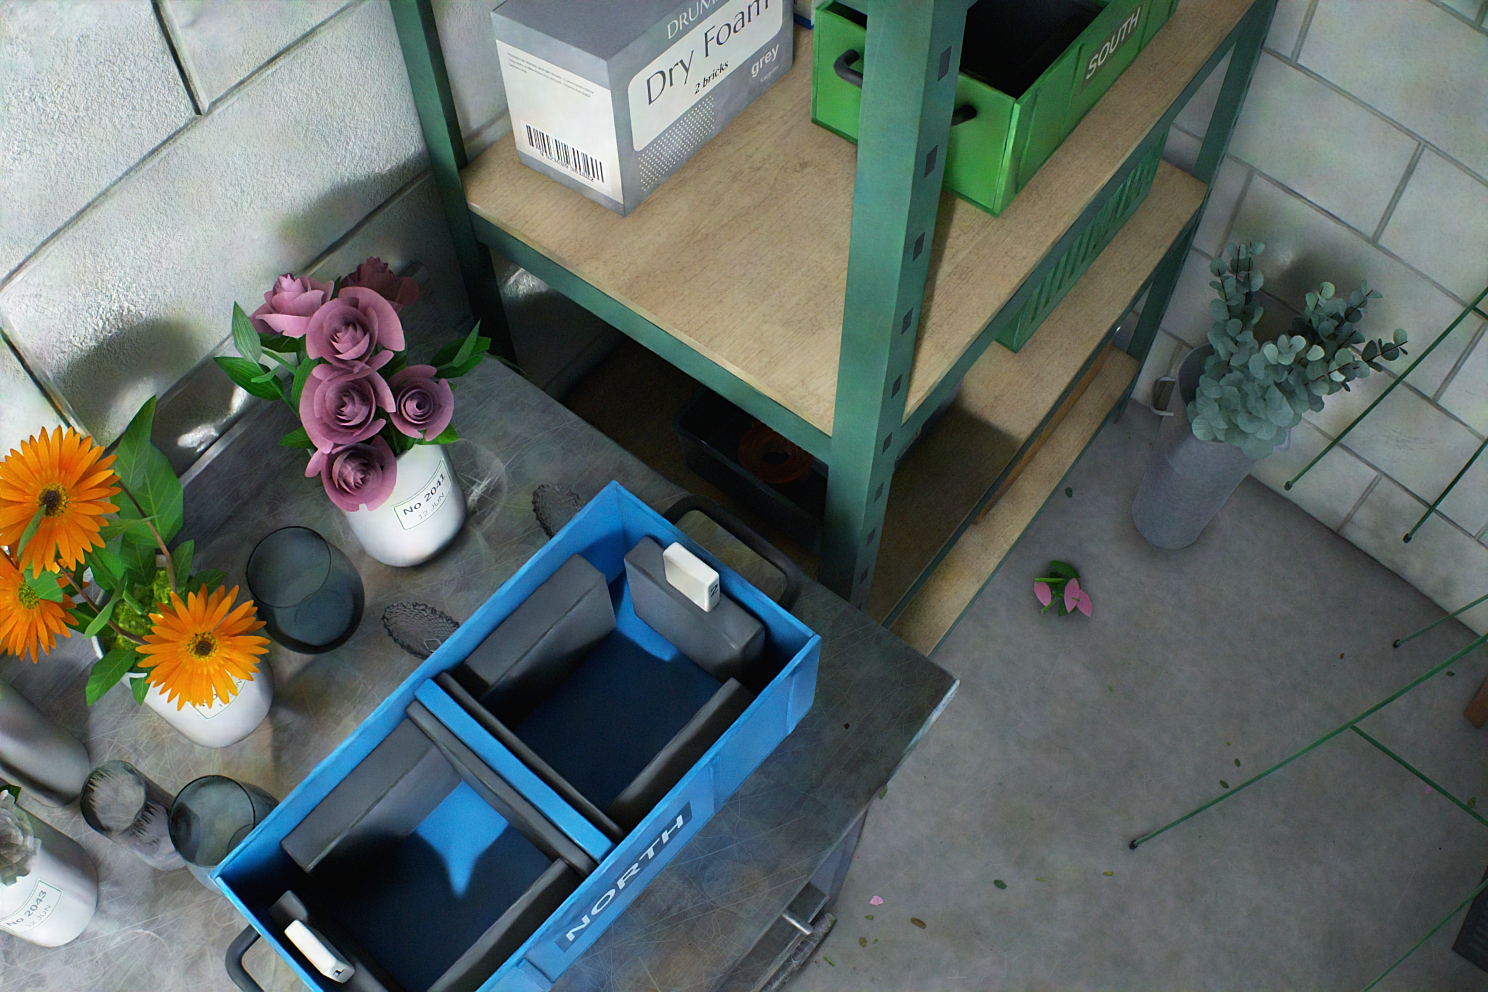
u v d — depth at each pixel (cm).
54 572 74.5
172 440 93.1
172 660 74.7
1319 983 154.2
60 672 93.0
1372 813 167.1
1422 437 163.9
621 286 96.2
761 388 91.7
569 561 88.6
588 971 83.0
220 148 80.6
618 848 74.8
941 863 168.2
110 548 84.7
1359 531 187.8
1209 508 179.0
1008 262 96.6
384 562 99.3
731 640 84.1
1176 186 158.0
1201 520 182.9
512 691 86.8
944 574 176.0
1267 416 142.2
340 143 90.5
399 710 81.6
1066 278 143.1
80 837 87.9
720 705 82.7
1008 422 138.8
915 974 160.0
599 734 91.5
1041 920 163.0
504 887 85.5
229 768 91.1
